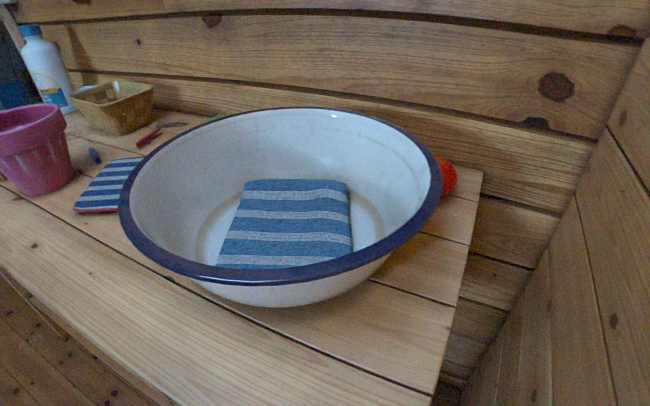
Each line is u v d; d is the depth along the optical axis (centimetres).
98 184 49.8
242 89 66.8
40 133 45.0
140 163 35.2
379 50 50.4
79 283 35.0
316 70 57.2
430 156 34.9
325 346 29.3
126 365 27.5
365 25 49.0
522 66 42.3
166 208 36.9
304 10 53.2
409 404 24.7
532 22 38.7
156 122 71.2
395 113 55.3
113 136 68.8
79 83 93.1
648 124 29.7
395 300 33.2
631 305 25.3
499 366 61.7
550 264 50.6
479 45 43.4
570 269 41.4
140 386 70.2
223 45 62.6
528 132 46.9
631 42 35.7
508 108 46.4
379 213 42.1
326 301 33.4
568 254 43.7
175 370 27.1
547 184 49.7
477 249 63.0
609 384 24.9
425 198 28.7
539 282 53.7
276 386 26.2
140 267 37.2
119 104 64.0
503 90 45.3
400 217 37.5
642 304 23.9
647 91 31.1
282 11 54.8
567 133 45.4
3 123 49.5
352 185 46.8
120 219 27.1
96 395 89.1
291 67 59.0
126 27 71.1
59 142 49.5
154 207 34.4
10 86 259.8
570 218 46.8
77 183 53.1
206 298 34.1
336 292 28.9
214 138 44.2
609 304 28.8
